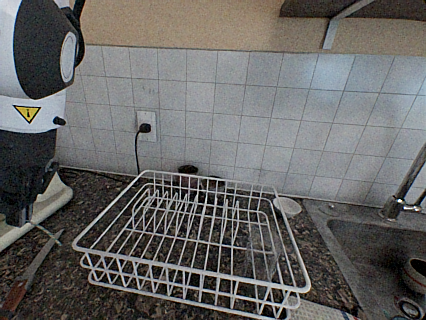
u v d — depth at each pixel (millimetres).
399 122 584
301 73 572
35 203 564
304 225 589
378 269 651
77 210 597
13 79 138
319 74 566
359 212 662
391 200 615
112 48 629
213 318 348
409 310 526
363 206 701
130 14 589
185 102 662
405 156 620
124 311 350
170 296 378
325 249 508
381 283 605
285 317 356
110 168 827
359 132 612
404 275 593
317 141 644
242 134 675
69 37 167
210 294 386
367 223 614
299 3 434
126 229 510
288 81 586
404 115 574
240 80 607
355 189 690
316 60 553
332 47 543
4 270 410
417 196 665
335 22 516
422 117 569
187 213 585
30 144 237
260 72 589
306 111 612
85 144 798
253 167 719
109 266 407
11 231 466
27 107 214
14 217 284
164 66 626
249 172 730
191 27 577
